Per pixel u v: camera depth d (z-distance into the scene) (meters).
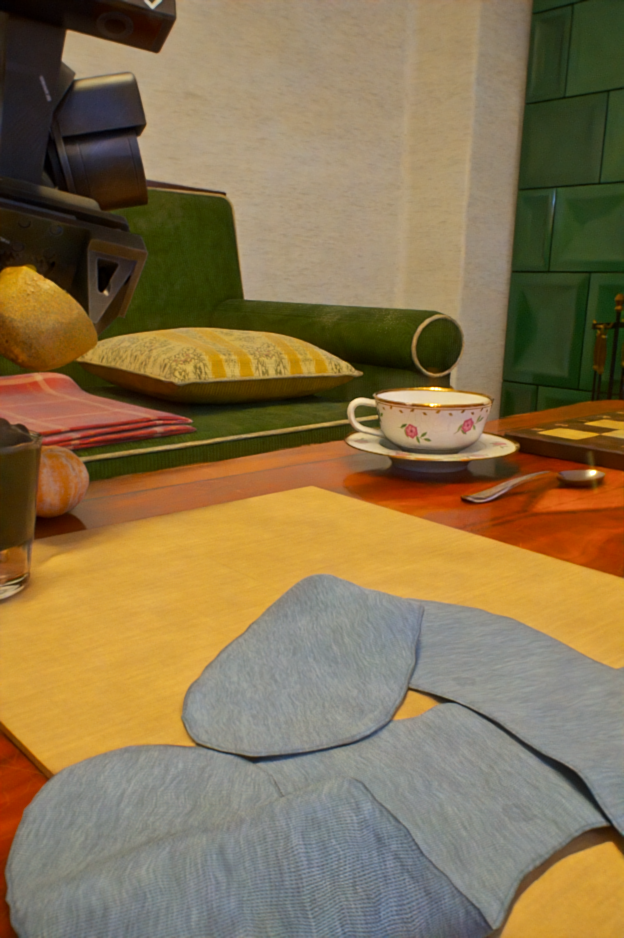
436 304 2.606
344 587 0.356
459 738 0.272
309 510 0.544
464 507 0.572
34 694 0.303
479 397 0.710
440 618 0.370
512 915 0.203
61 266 0.463
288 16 2.248
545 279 2.542
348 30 2.386
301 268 2.434
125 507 0.555
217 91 2.152
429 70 2.510
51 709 0.293
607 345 2.430
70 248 0.457
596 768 0.244
